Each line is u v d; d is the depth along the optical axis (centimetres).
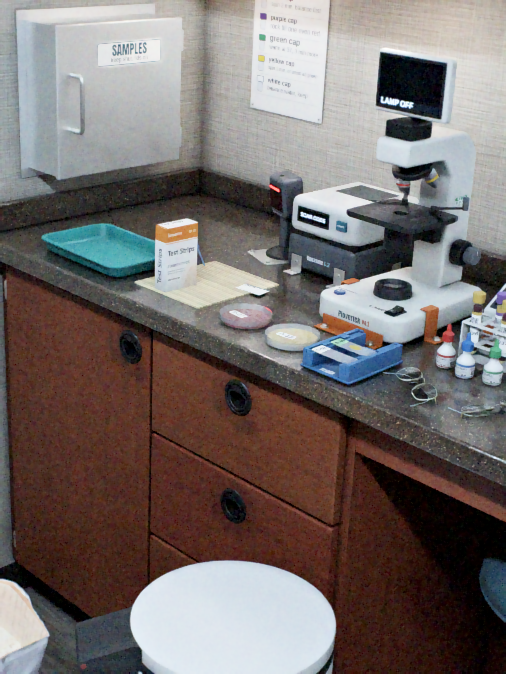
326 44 240.7
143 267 219.4
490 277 223.1
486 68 215.2
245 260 230.3
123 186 259.9
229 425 200.3
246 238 244.1
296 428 188.4
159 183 267.3
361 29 233.7
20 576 275.5
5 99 233.8
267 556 201.4
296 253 224.2
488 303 213.4
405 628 211.8
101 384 225.1
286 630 167.6
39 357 238.8
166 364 208.9
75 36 227.8
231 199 269.7
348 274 215.9
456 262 201.8
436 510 207.0
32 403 245.1
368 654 205.0
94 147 239.2
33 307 236.0
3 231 240.6
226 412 200.1
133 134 245.6
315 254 220.7
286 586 178.1
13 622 180.6
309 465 188.2
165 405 212.0
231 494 203.9
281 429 191.0
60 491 245.4
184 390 207.0
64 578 252.7
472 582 225.4
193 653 161.9
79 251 230.0
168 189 269.8
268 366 184.5
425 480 173.8
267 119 258.2
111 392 223.4
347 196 222.1
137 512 226.7
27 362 242.6
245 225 253.1
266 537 200.3
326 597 193.2
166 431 213.7
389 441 177.2
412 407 169.8
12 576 273.7
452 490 170.5
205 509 210.8
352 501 186.7
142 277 217.8
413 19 224.2
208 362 200.4
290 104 251.8
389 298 197.0
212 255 232.3
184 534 217.3
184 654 161.8
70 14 238.3
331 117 244.8
